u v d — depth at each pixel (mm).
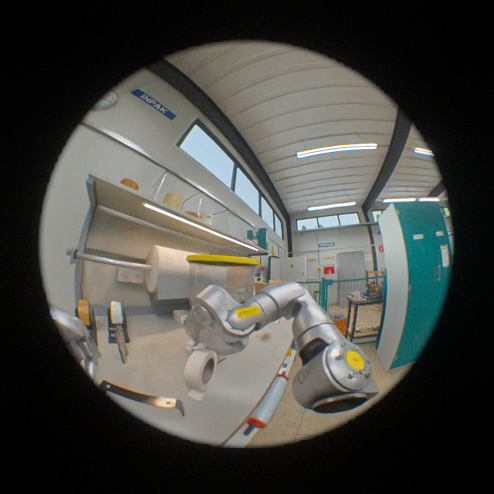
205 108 950
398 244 624
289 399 450
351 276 2846
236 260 390
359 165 1774
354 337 972
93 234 315
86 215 263
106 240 384
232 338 135
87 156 195
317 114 1039
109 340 168
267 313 170
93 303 272
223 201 1386
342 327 1059
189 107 822
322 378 52
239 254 1516
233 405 114
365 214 3183
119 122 283
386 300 749
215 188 1273
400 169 1154
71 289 171
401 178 1358
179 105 695
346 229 3544
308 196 3411
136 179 546
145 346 256
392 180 1633
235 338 134
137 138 467
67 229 180
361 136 1074
